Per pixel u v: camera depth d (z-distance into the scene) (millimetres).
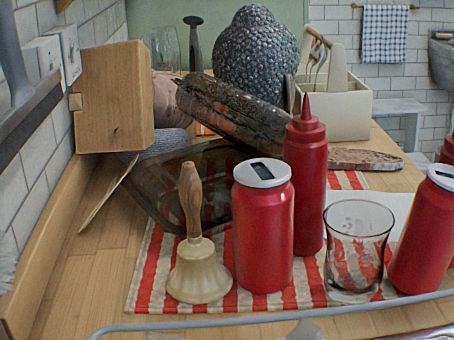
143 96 766
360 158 847
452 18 2366
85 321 520
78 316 528
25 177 587
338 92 921
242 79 815
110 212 747
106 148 787
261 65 799
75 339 493
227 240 659
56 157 726
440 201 474
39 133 651
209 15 1506
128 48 757
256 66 801
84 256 639
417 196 502
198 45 1384
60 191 687
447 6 2336
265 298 546
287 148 563
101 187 826
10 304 457
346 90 919
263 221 505
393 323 497
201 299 539
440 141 2676
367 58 2380
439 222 479
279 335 495
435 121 2619
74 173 757
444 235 482
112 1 1248
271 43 801
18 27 571
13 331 451
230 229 684
